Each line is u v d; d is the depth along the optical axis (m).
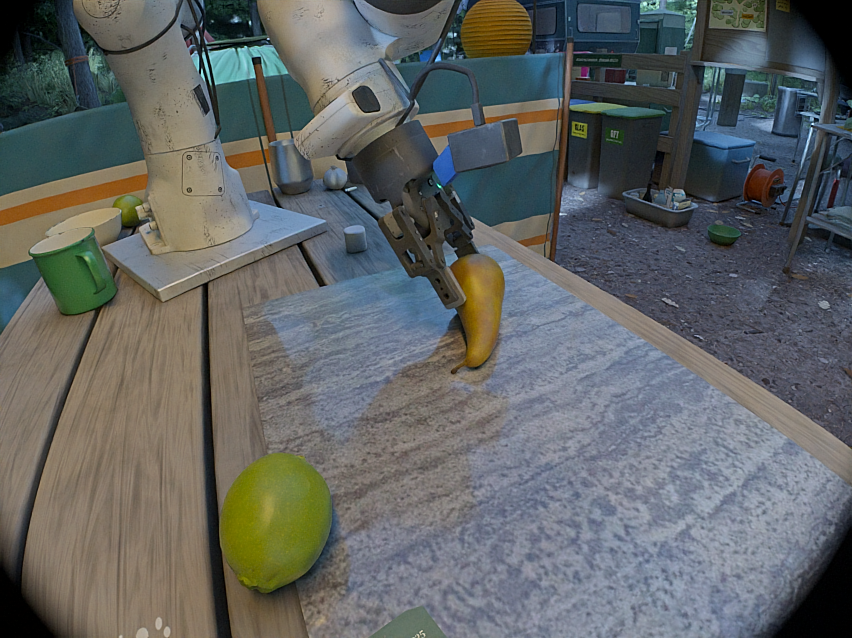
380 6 0.297
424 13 0.315
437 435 0.304
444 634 0.193
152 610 0.206
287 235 0.625
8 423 0.336
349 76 0.342
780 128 4.852
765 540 0.211
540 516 0.245
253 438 0.315
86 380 0.386
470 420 0.314
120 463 0.298
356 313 0.455
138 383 0.379
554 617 0.196
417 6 0.294
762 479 0.245
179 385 0.373
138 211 0.622
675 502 0.242
